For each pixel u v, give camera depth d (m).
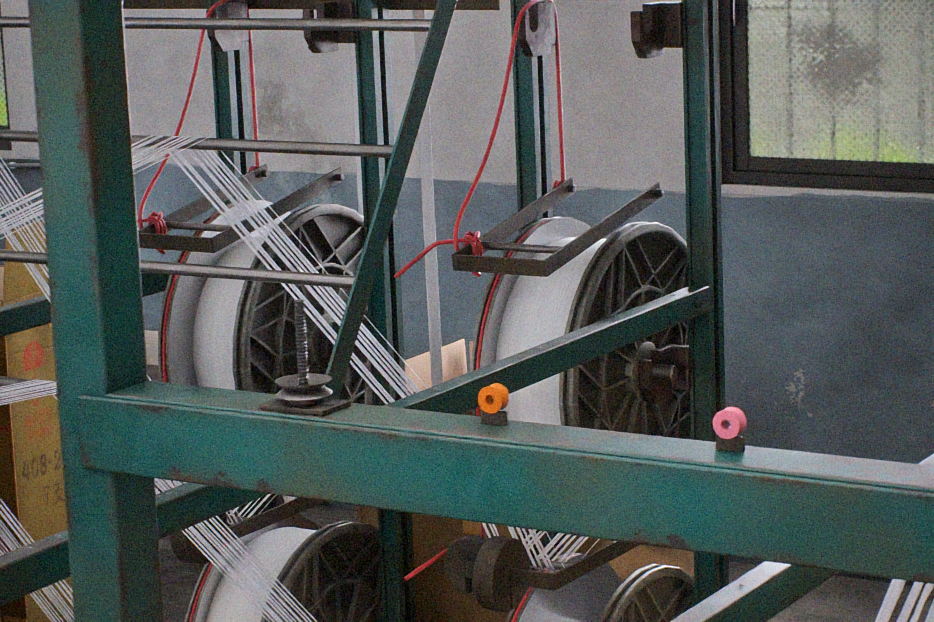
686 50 3.624
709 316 3.687
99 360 1.402
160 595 1.460
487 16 6.036
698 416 3.734
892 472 1.166
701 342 3.707
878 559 1.153
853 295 5.645
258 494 2.722
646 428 3.711
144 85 6.669
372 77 3.935
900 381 5.623
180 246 3.782
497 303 3.601
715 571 3.769
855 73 5.578
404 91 6.211
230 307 3.916
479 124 6.109
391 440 1.295
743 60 5.715
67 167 1.387
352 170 6.346
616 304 3.619
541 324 3.576
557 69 3.757
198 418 1.364
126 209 1.407
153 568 1.452
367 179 3.985
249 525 3.877
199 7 4.182
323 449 1.321
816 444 5.770
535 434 1.268
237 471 1.356
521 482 1.255
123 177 1.403
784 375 5.781
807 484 1.166
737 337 5.830
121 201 1.403
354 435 1.307
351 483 1.315
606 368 3.587
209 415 1.360
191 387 1.412
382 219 2.950
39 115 1.391
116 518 1.420
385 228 2.957
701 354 3.711
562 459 1.238
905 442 5.645
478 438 1.269
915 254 5.543
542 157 3.829
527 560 3.594
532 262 3.437
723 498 1.192
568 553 3.645
